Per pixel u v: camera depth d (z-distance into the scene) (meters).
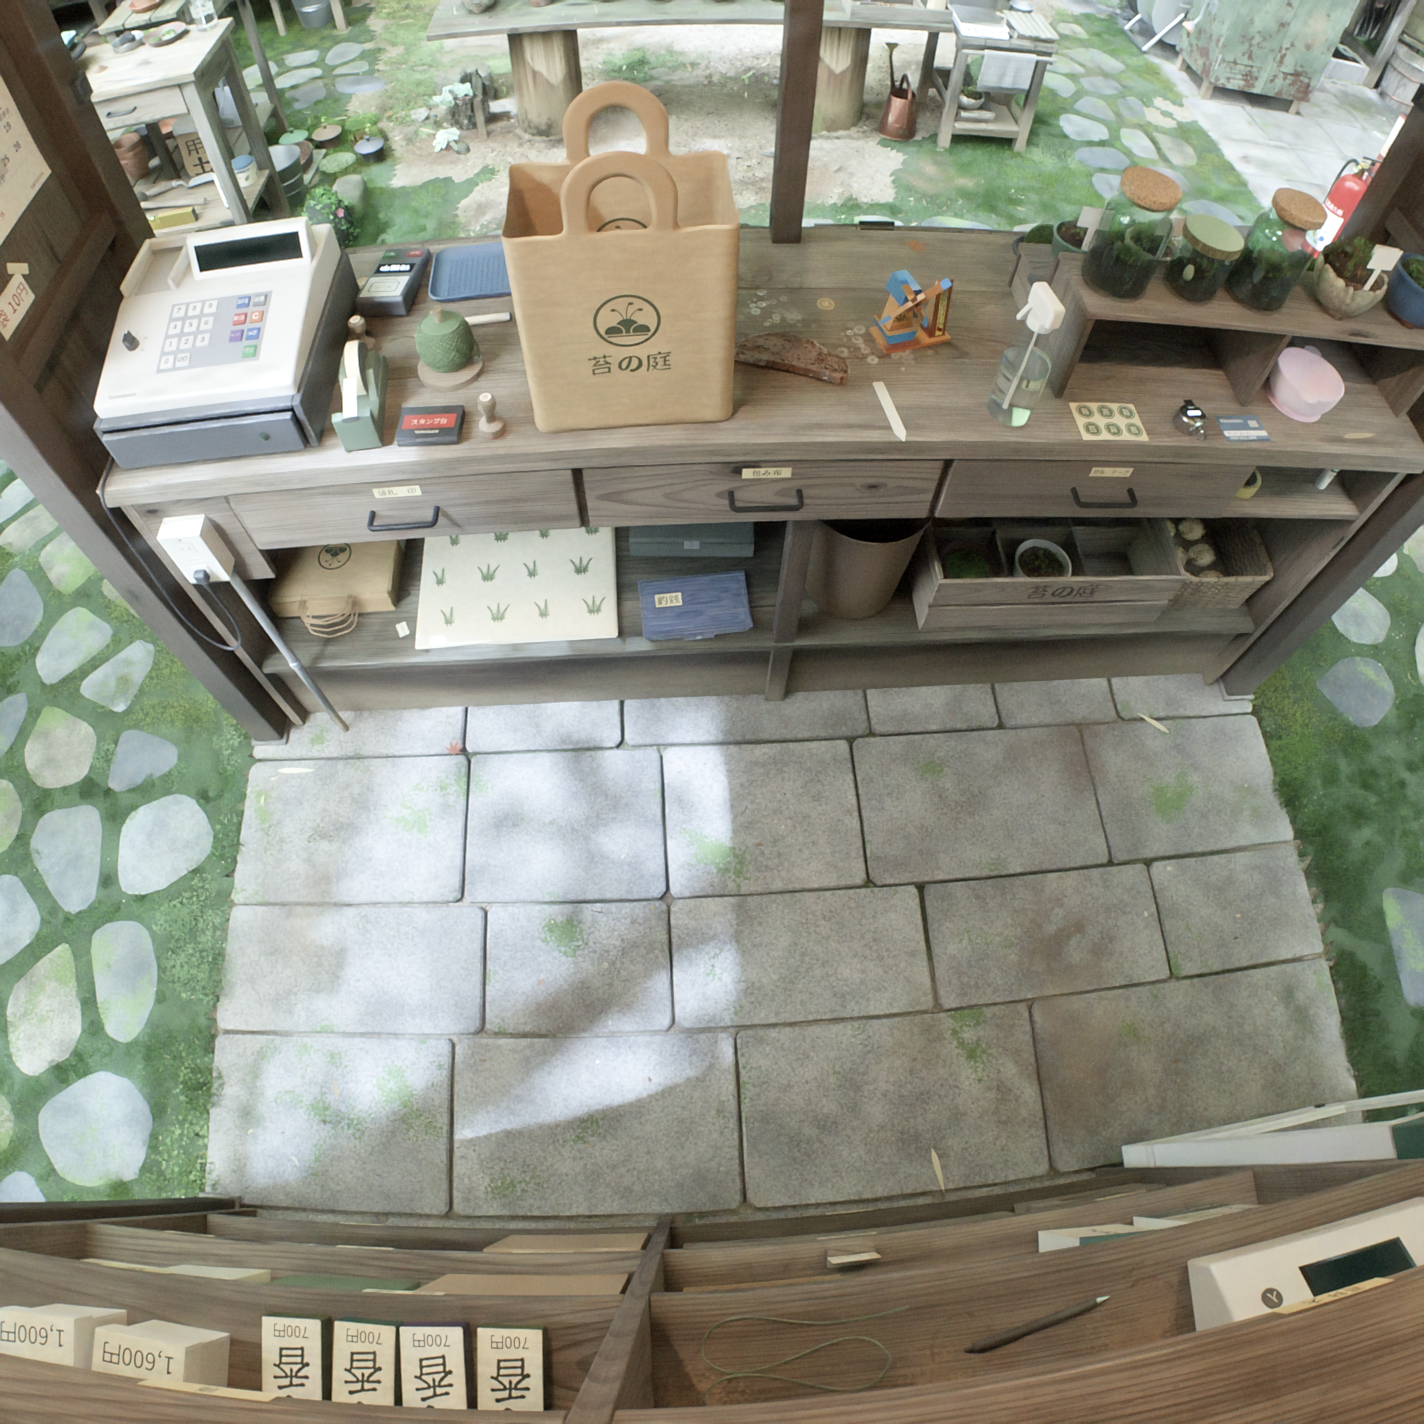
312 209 2.591
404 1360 0.633
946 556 1.767
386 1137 1.532
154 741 1.901
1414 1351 0.353
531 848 1.811
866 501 1.346
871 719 1.960
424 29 3.639
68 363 1.188
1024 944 1.724
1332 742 1.937
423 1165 1.511
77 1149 1.474
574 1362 0.661
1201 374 1.322
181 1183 1.455
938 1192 1.515
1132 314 1.128
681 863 1.801
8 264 1.023
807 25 1.099
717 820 1.845
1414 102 1.161
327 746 1.907
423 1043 1.619
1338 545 1.514
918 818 1.851
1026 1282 0.692
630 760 1.906
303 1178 1.487
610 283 1.010
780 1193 1.503
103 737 1.903
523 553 1.834
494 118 3.170
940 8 2.608
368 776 1.877
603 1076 1.601
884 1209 1.319
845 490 1.322
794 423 1.236
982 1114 1.568
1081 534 1.804
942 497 1.345
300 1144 1.516
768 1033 1.643
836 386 1.274
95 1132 1.493
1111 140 3.212
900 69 3.418
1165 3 3.480
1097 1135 1.542
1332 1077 1.573
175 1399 0.345
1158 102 3.433
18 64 0.971
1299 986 1.666
